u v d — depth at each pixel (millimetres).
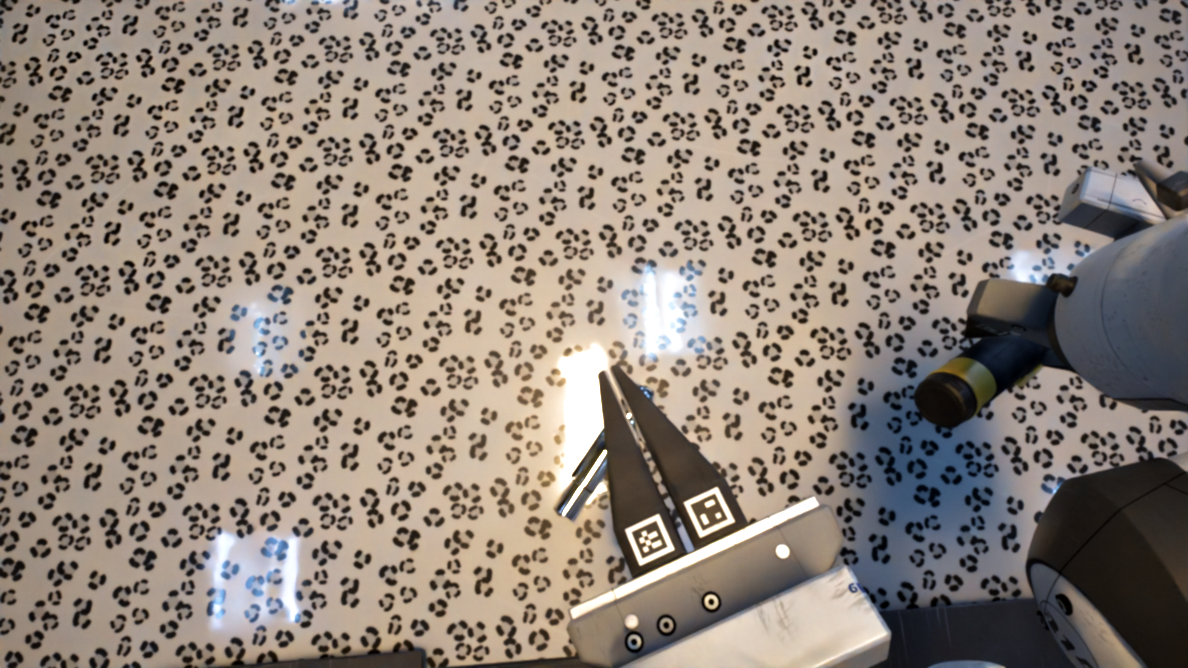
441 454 713
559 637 674
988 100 802
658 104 802
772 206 773
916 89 806
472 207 774
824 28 824
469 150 789
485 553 692
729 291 752
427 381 730
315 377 731
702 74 810
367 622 678
